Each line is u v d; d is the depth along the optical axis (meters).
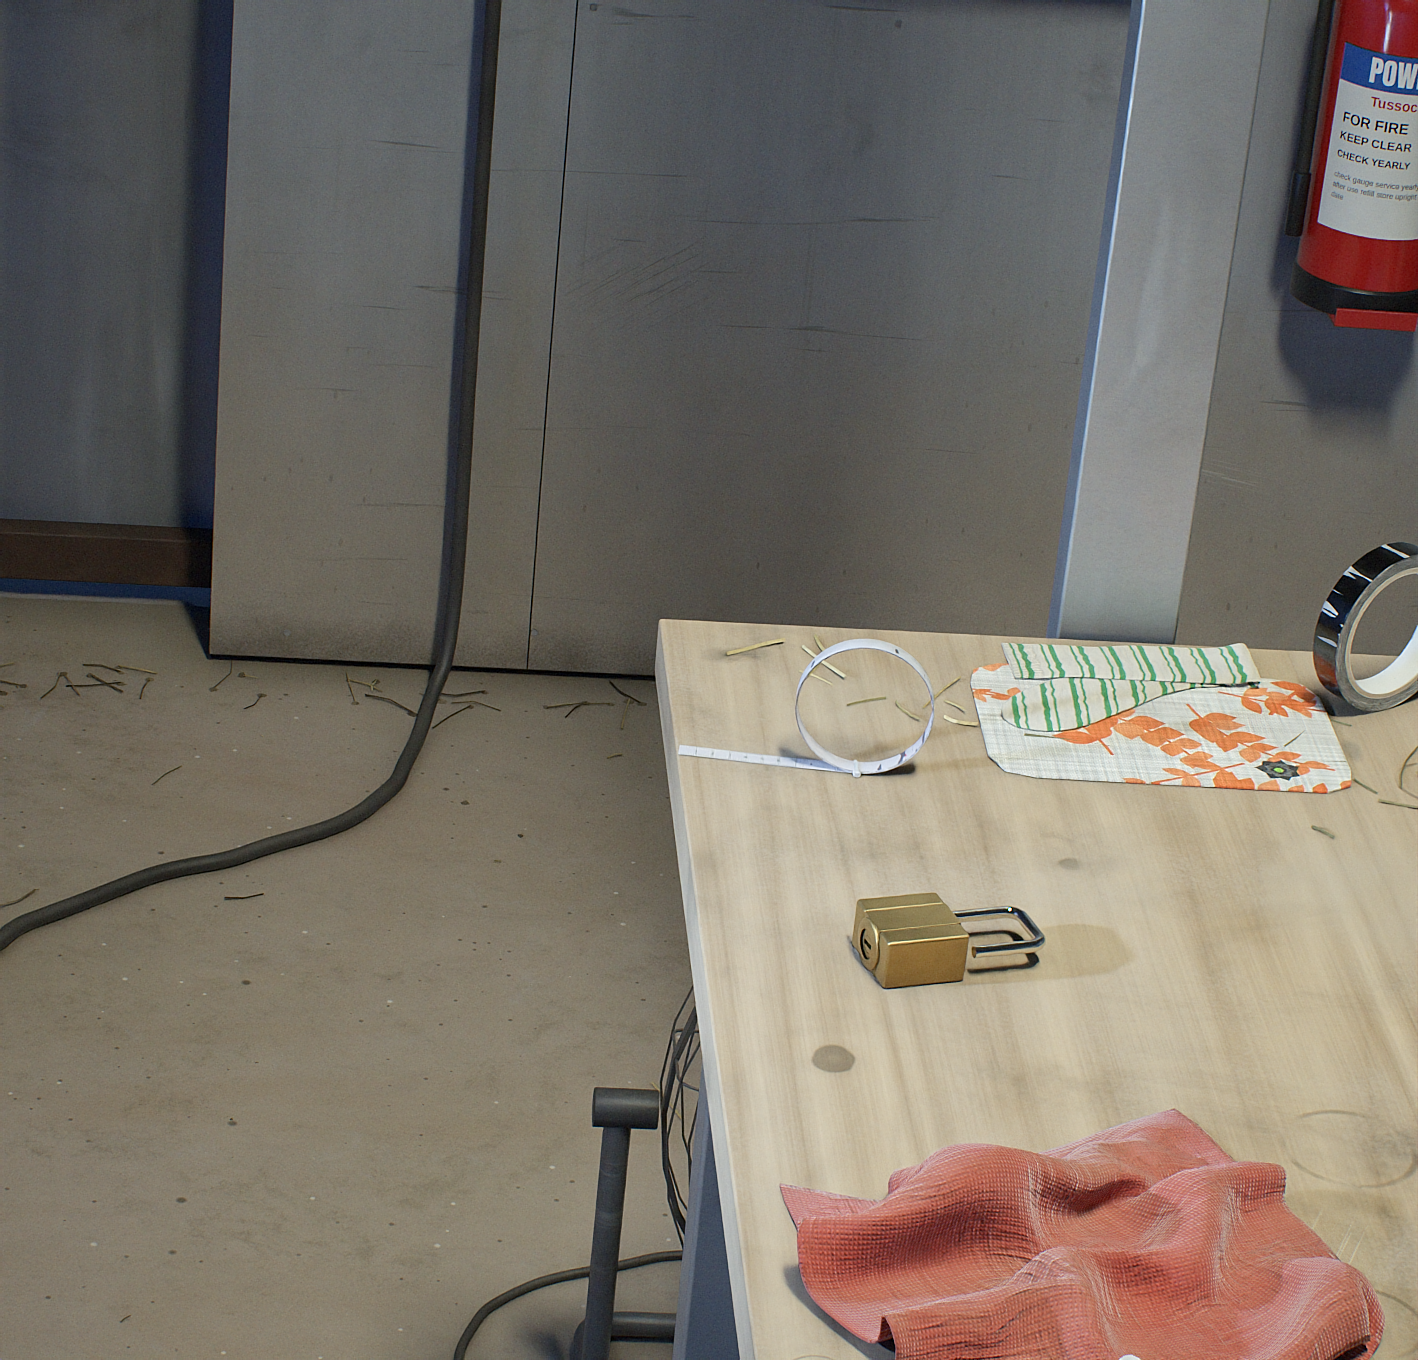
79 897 3.685
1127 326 2.340
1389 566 2.318
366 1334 3.109
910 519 4.198
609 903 3.805
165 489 4.310
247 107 3.928
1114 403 2.362
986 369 4.124
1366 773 2.290
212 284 4.211
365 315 4.043
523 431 4.117
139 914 3.698
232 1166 3.315
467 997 3.615
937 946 2.003
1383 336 4.140
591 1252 2.956
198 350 4.248
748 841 2.141
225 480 4.116
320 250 4.006
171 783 3.950
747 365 4.101
